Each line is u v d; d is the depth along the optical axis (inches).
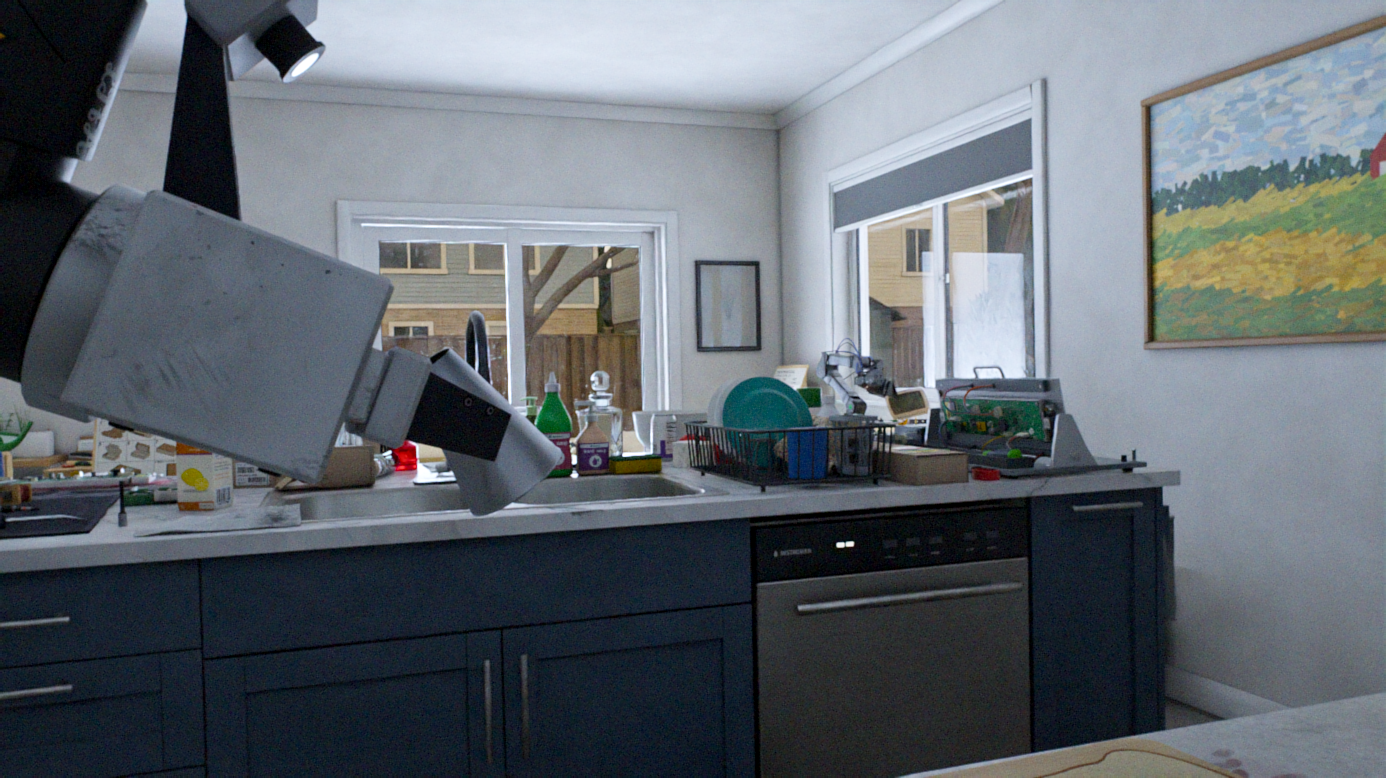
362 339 10.12
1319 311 113.80
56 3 9.72
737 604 72.74
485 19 177.84
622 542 69.57
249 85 211.32
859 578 75.51
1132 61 139.91
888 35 191.37
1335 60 111.10
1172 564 88.67
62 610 58.65
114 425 9.77
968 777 20.99
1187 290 131.46
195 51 11.07
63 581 58.64
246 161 212.87
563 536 68.21
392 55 196.56
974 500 77.65
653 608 70.37
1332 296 112.26
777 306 253.06
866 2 173.77
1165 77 134.44
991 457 82.48
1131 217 140.94
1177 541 134.82
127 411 9.34
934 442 98.98
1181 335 132.61
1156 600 84.90
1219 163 126.11
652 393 248.07
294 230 216.14
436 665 65.62
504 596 66.98
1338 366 112.28
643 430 107.60
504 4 170.84
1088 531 82.82
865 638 75.75
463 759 66.61
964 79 177.34
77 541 59.33
